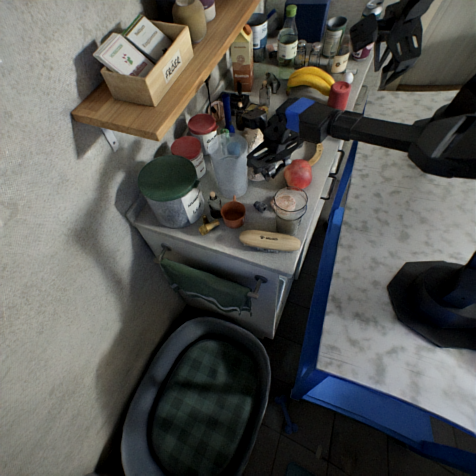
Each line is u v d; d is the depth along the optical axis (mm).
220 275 1053
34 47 587
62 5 620
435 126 478
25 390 806
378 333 710
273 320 1243
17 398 796
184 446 1336
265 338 1612
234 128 1123
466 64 2388
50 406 909
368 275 786
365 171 967
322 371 690
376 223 864
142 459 1297
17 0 565
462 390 649
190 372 1489
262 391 1443
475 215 850
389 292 754
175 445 1335
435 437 1366
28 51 580
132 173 915
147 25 703
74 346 911
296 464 1330
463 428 632
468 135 453
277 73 1312
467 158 426
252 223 920
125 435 1250
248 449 1289
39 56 596
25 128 598
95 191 800
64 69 638
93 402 1104
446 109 953
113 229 910
